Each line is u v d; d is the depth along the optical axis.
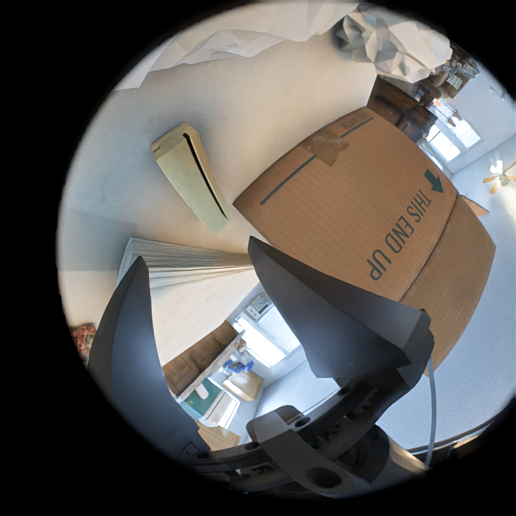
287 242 0.155
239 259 0.274
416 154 0.169
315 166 0.162
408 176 0.164
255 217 0.157
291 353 2.982
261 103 0.080
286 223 0.157
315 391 1.814
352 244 0.155
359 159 0.164
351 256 0.155
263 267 0.065
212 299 0.234
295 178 0.160
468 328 0.797
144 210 0.066
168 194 0.079
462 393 0.357
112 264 0.051
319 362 0.059
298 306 0.055
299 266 0.057
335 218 0.157
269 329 3.053
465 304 0.134
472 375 0.408
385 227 0.157
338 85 0.106
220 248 0.213
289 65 0.057
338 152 0.164
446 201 0.163
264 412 1.893
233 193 0.150
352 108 0.167
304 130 0.150
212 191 0.094
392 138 0.170
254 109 0.082
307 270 0.055
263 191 0.159
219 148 0.090
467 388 0.353
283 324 3.059
